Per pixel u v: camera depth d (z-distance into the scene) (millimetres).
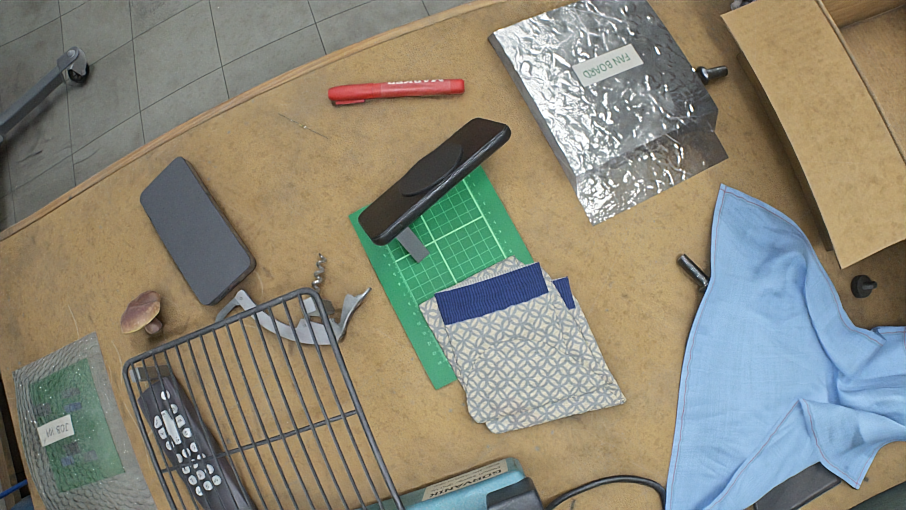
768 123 471
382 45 498
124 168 494
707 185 464
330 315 462
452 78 489
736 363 438
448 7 1427
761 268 439
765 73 352
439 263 462
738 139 469
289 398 453
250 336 463
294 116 491
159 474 387
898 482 409
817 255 449
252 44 1442
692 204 462
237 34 1451
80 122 1445
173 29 1472
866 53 474
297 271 469
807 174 341
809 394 414
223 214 471
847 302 440
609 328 450
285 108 493
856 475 411
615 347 448
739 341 441
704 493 421
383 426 447
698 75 473
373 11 1437
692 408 434
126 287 475
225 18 1464
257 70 1427
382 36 500
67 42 1501
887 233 314
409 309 458
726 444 418
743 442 412
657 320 449
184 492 443
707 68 481
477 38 495
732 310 445
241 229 477
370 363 455
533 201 469
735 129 471
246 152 488
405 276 462
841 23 467
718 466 421
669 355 444
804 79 338
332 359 457
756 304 442
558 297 441
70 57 1368
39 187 1420
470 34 496
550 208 467
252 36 1446
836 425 390
